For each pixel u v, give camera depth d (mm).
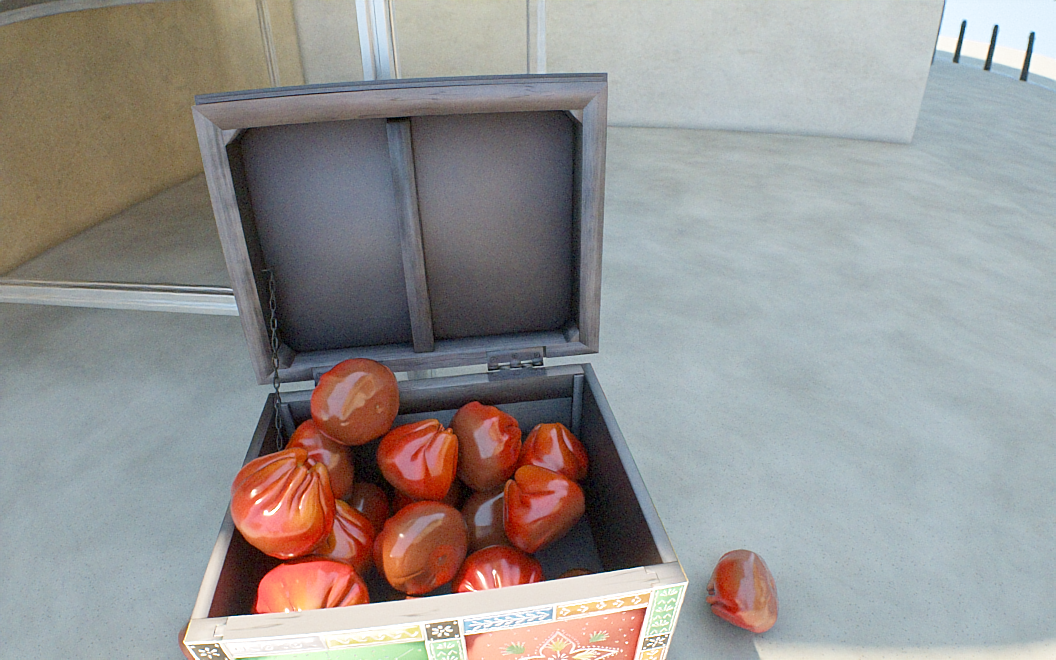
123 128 1853
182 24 2066
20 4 1068
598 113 509
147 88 1939
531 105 497
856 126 2762
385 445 520
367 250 569
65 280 881
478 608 370
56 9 1270
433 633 369
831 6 2486
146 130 1964
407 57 2916
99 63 1701
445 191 555
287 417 570
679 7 2606
